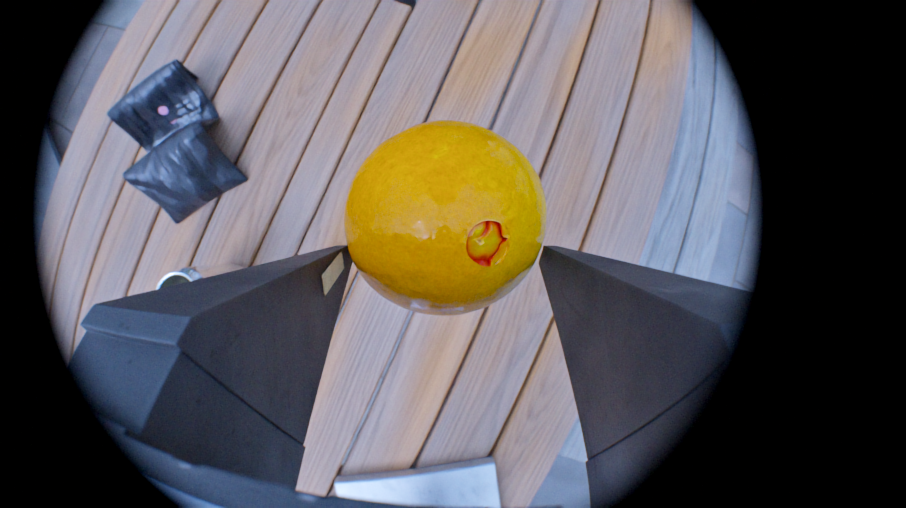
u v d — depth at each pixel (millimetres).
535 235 107
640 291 60
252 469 62
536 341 412
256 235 448
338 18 477
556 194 431
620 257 417
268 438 70
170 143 386
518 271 107
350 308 430
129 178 387
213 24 490
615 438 64
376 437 410
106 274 456
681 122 731
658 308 54
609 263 86
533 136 441
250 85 473
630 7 454
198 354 50
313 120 461
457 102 452
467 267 98
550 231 426
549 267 118
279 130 462
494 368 412
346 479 395
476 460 394
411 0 485
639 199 423
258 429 66
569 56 450
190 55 486
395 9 473
